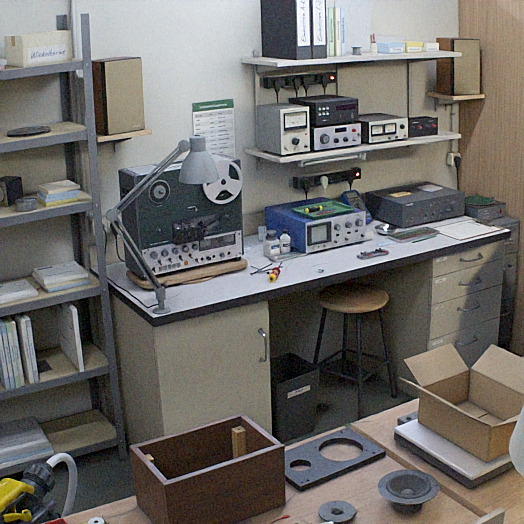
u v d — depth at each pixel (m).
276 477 1.841
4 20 3.076
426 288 3.797
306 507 1.868
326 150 3.719
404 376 4.067
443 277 3.789
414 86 4.273
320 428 3.788
